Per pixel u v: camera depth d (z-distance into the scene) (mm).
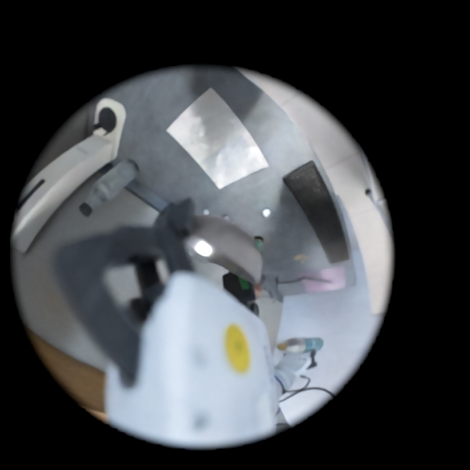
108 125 274
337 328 506
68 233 338
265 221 459
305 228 406
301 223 399
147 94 202
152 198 516
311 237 423
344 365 356
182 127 279
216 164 350
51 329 243
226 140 282
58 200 268
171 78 162
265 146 260
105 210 425
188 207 84
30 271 238
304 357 335
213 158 337
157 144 339
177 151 347
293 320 771
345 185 751
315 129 560
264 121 210
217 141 291
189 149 332
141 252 51
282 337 762
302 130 619
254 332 68
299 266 578
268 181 337
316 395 364
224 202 458
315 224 370
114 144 338
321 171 242
